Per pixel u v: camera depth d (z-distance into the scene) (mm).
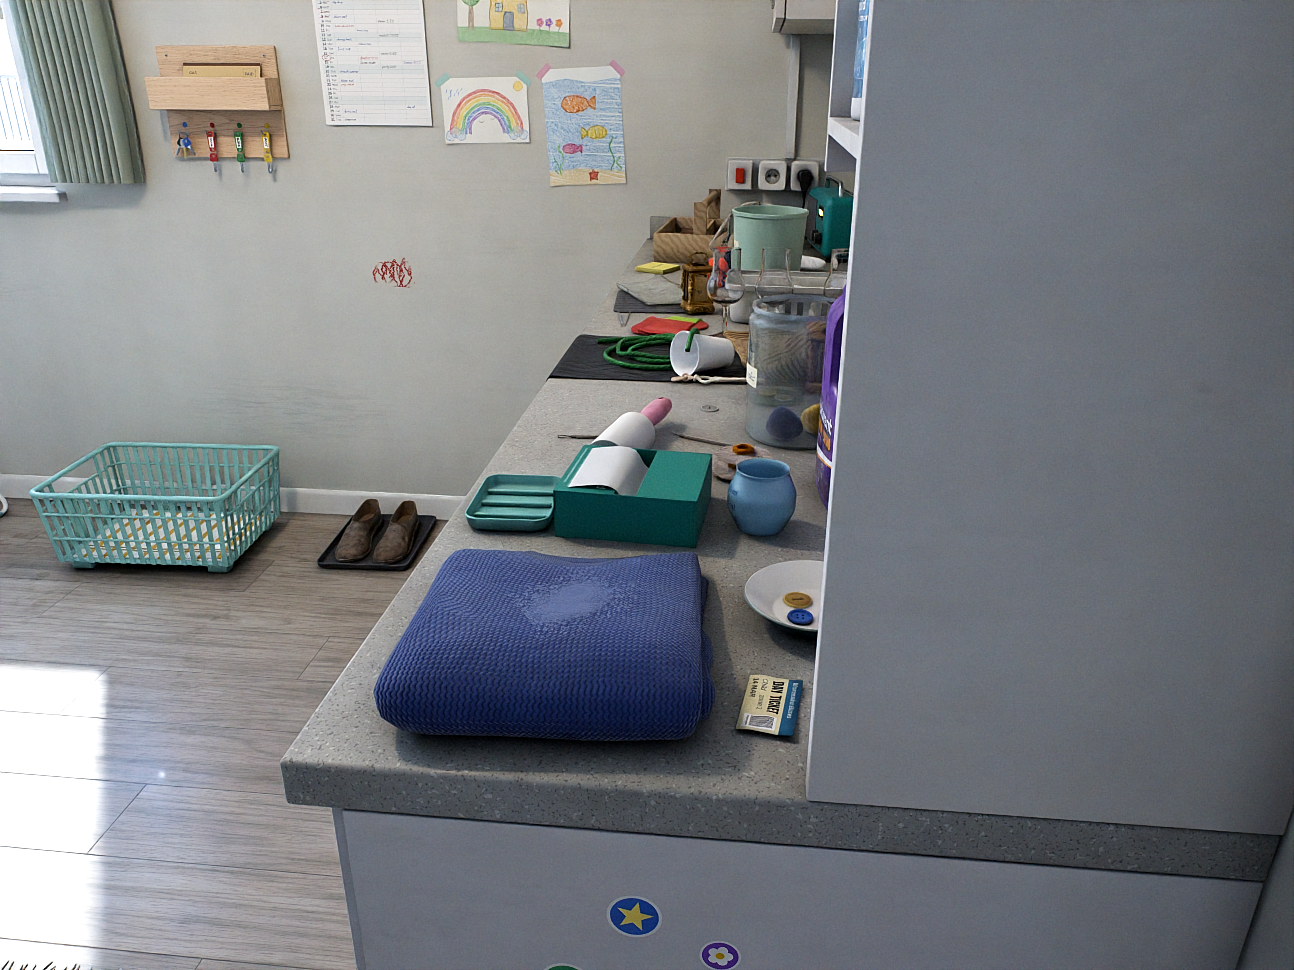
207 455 3031
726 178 2639
